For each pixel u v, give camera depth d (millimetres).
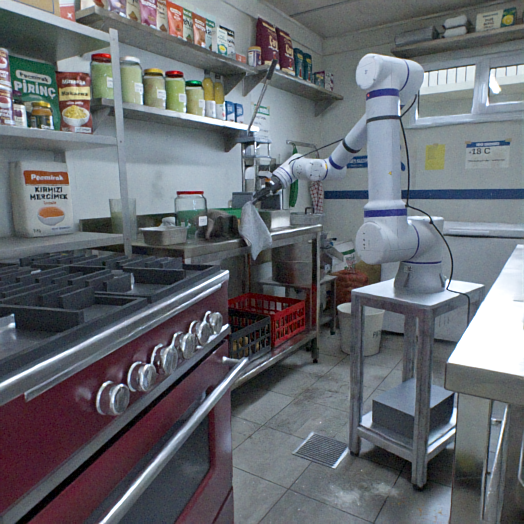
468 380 562
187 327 984
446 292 1699
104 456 707
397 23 3575
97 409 675
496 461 786
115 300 848
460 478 601
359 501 1598
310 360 2911
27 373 545
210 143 2802
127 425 791
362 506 1573
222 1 2785
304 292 3733
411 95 1674
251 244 2036
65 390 617
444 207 3612
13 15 1369
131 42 2176
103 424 702
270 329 2478
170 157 2521
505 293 933
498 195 3377
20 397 536
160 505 915
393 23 3591
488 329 702
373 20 3541
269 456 1874
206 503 1123
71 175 2013
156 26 2142
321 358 2943
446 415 1866
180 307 939
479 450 582
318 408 2276
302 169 2018
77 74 1614
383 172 1581
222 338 1176
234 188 3050
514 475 747
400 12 3387
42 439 578
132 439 784
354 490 1657
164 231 1810
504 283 1028
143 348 810
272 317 2507
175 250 1733
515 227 2905
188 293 969
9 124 1393
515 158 3293
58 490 621
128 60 2093
